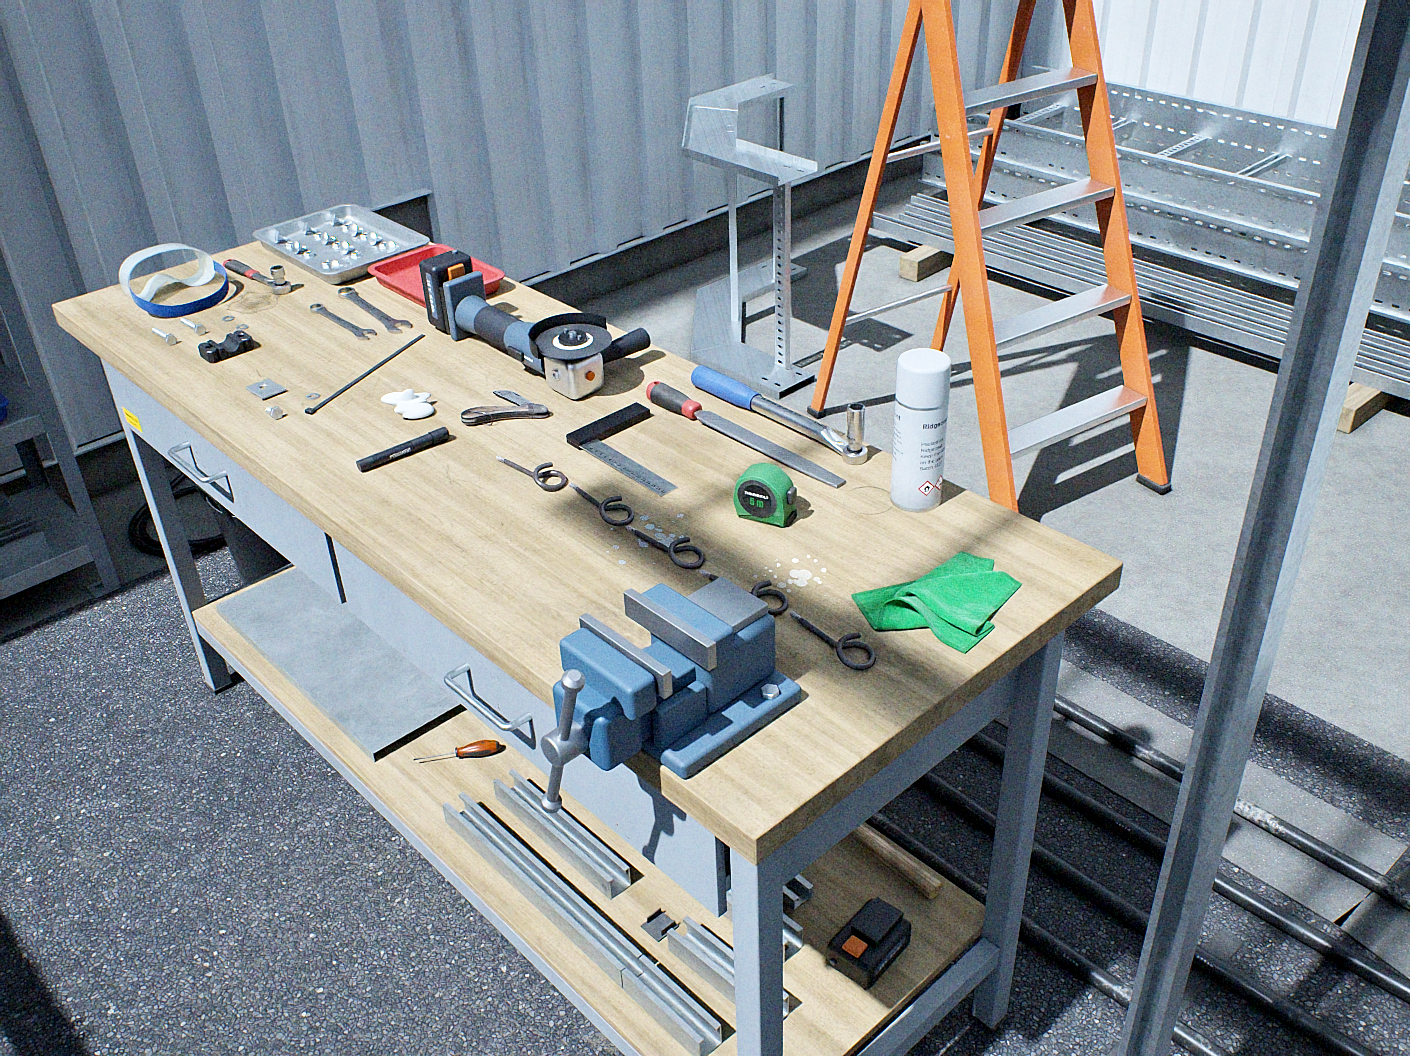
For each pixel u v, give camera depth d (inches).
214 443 76.37
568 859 81.26
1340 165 37.32
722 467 69.70
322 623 101.18
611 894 79.21
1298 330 40.26
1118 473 132.31
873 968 72.24
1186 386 146.73
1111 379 148.72
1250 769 97.56
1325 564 118.43
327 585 75.52
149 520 131.67
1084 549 62.35
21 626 117.90
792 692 53.52
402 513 67.13
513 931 78.22
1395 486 128.51
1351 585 115.75
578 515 66.38
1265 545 46.01
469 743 90.72
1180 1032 78.51
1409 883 88.32
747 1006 58.07
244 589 106.67
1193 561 119.54
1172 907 56.86
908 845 91.46
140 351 84.03
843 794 51.47
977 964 75.07
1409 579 116.16
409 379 79.44
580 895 79.35
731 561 62.59
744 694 53.40
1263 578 46.62
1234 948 84.65
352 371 80.60
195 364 82.19
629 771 56.24
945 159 112.55
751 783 50.45
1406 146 36.84
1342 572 117.36
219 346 82.30
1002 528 64.05
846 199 198.86
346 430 74.51
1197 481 130.55
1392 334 155.38
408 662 96.90
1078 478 131.81
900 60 115.41
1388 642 109.19
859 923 73.92
